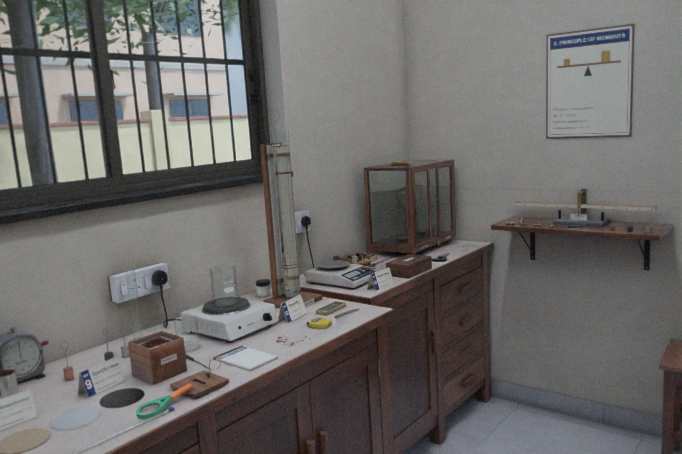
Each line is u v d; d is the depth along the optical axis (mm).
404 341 2580
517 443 2840
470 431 2972
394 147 3278
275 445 1765
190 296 2262
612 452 2718
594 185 2814
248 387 1618
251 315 1978
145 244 2098
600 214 2820
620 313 2840
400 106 3302
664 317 2726
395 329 2519
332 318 2098
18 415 1463
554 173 2918
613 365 2901
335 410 1981
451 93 3176
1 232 1726
